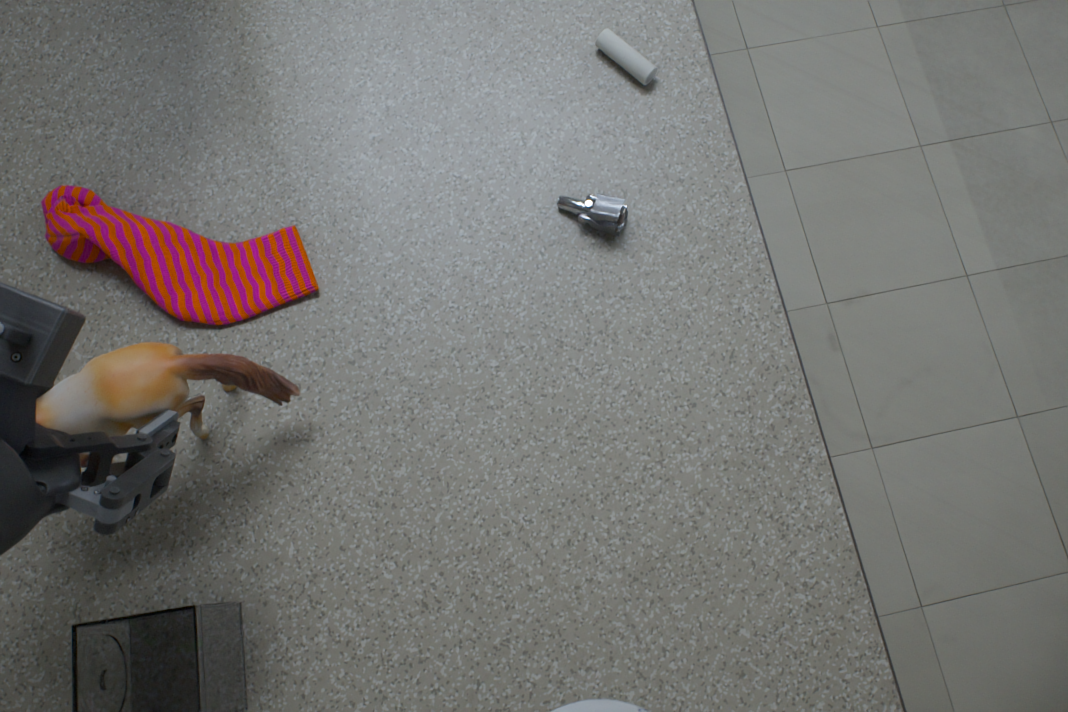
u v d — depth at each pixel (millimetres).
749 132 1770
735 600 614
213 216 674
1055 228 1740
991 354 1665
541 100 712
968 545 1568
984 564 1560
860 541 1562
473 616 604
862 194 1743
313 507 620
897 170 1760
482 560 614
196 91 702
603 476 633
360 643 597
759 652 606
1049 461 1614
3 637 589
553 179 694
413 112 705
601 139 705
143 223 649
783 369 660
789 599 616
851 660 607
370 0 731
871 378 1643
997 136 1789
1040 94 1821
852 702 599
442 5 732
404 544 615
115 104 696
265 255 659
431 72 715
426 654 597
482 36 726
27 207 671
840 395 1632
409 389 645
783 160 1756
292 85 707
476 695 591
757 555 623
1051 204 1754
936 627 1528
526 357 654
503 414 642
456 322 660
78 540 608
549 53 724
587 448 638
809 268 1697
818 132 1775
